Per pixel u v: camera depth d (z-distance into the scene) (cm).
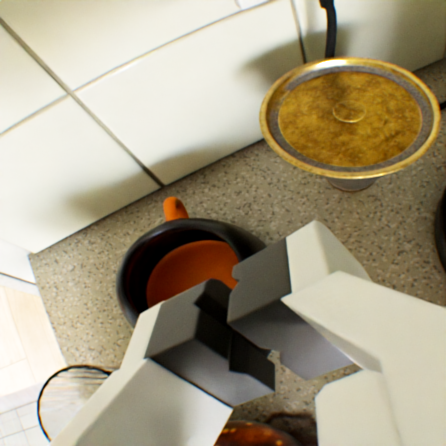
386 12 27.3
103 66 23.1
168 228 28.5
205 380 5.8
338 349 5.3
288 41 27.0
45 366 129.9
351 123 22.1
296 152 22.4
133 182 34.8
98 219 37.5
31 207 31.9
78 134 27.3
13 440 121.0
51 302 35.8
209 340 5.5
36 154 27.1
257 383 5.8
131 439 5.0
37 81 21.9
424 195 31.1
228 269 31.7
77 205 34.3
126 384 5.2
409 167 32.4
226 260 32.0
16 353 134.7
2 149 25.3
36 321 138.0
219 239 32.6
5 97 21.8
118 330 33.0
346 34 28.2
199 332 5.5
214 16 22.8
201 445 5.6
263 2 23.3
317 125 22.7
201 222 28.2
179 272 32.6
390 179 32.4
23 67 20.6
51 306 35.6
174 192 37.1
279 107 24.0
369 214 31.7
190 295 6.4
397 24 28.9
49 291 36.3
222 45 25.2
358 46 29.9
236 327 5.2
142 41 22.5
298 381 27.9
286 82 24.4
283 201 34.0
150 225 36.3
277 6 23.7
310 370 5.6
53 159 28.3
